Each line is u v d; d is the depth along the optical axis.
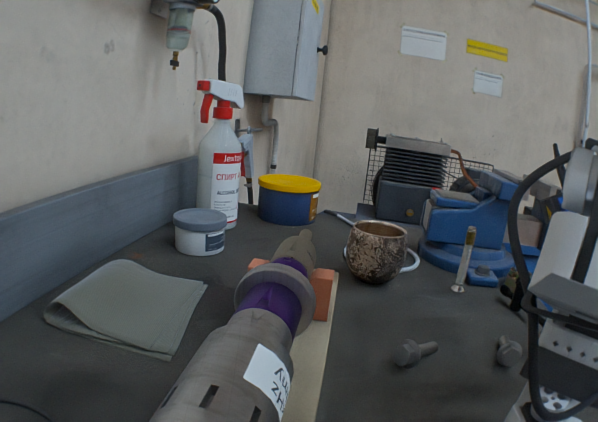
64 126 0.362
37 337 0.259
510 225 0.152
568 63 1.998
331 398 0.263
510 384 0.275
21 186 0.306
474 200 0.555
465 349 0.336
